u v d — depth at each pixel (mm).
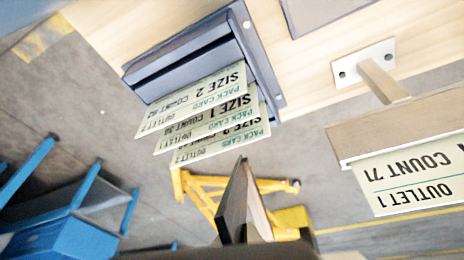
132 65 305
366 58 304
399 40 291
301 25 267
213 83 260
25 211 1971
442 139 199
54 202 1845
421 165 193
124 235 1590
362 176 210
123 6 269
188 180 1588
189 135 273
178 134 287
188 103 256
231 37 249
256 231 96
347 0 248
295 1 250
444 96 216
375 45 292
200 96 253
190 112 239
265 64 307
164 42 290
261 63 306
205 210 1641
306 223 1938
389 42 289
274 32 287
